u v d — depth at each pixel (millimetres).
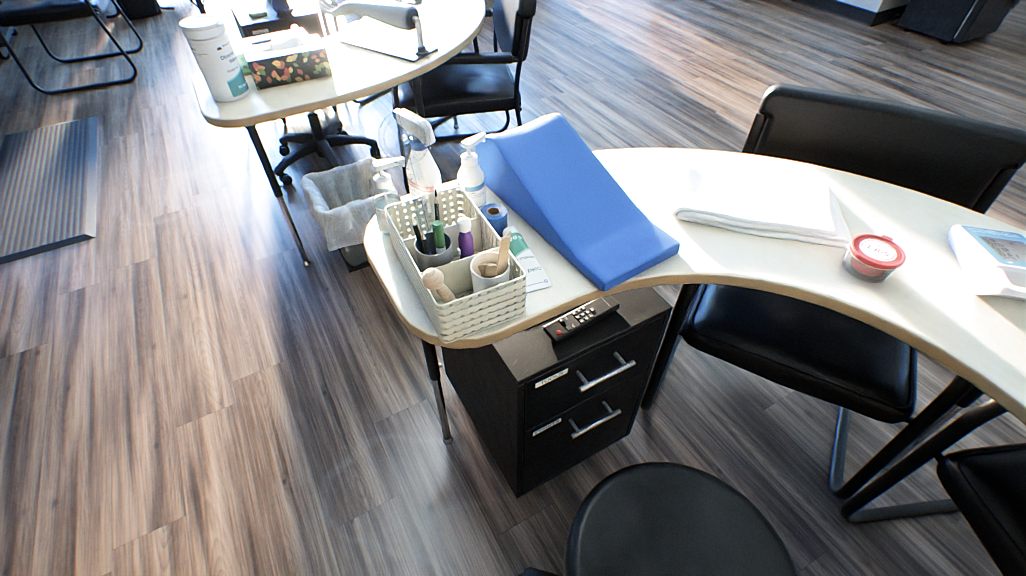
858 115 1208
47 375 1696
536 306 896
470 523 1351
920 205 1090
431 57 1673
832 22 3944
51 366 1722
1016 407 760
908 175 1224
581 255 948
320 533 1337
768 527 847
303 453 1494
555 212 990
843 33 3781
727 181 1121
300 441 1521
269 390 1647
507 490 1412
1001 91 3092
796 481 1422
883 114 1183
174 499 1403
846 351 1152
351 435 1533
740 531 841
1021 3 4213
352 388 1650
